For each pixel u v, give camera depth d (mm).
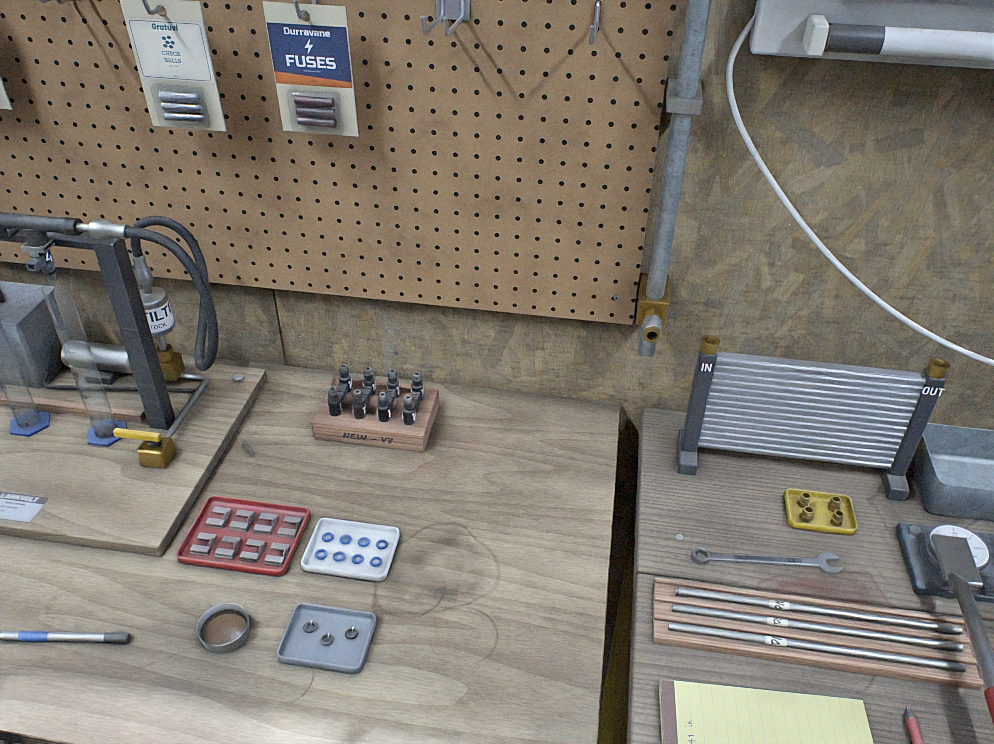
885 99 916
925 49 814
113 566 983
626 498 1339
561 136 975
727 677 881
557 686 870
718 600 944
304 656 891
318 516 1047
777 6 846
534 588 966
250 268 1158
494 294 1121
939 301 1049
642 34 894
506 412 1205
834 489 1094
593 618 935
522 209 1039
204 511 1043
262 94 1003
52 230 934
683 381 1184
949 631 913
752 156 976
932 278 1032
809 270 1052
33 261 949
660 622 923
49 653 893
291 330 1241
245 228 1120
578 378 1211
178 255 926
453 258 1097
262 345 1268
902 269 1031
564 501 1072
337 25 904
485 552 1006
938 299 1047
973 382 1111
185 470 1082
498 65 938
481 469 1115
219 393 1202
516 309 1130
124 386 1199
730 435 1092
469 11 905
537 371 1215
